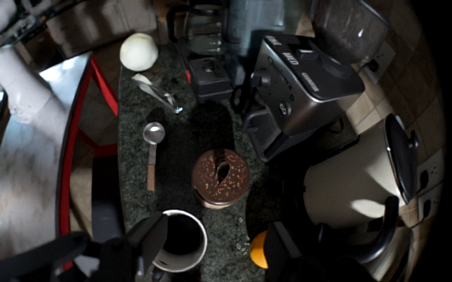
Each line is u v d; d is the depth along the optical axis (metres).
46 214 0.254
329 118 0.179
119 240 0.058
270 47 0.173
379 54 0.144
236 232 0.246
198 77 0.319
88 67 0.499
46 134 0.353
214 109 0.366
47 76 0.493
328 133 0.311
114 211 0.825
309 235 0.212
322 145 0.299
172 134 0.345
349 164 0.138
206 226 0.256
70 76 0.458
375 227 0.166
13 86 0.294
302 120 0.165
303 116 0.159
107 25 1.894
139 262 0.062
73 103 0.400
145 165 0.318
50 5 1.573
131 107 0.389
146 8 1.839
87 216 1.106
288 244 0.055
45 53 1.722
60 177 0.306
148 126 0.329
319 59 0.145
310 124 0.178
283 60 0.158
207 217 0.264
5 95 0.590
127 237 0.070
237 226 0.250
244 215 0.258
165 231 0.094
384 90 0.168
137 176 0.308
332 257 0.108
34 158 0.321
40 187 0.283
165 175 0.305
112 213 0.820
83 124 1.536
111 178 0.918
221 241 0.241
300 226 0.223
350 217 0.126
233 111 0.359
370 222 0.180
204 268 0.221
